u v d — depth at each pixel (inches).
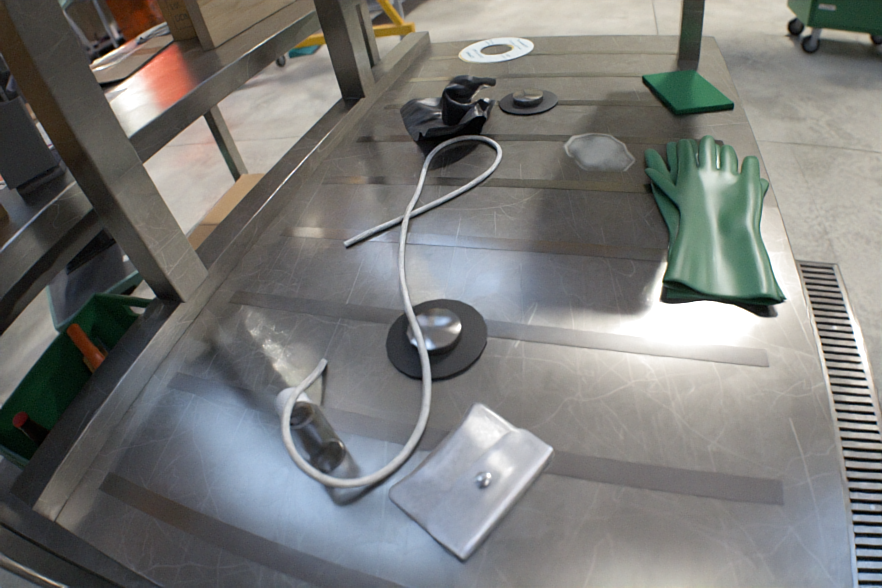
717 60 33.25
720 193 21.68
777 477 12.58
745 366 15.39
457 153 28.48
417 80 38.15
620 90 31.41
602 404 15.47
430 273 21.35
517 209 23.61
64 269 56.59
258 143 95.18
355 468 15.29
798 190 58.18
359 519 14.04
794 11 90.69
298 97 110.33
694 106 27.78
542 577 12.06
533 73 35.51
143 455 16.77
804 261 49.56
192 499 15.22
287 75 125.03
